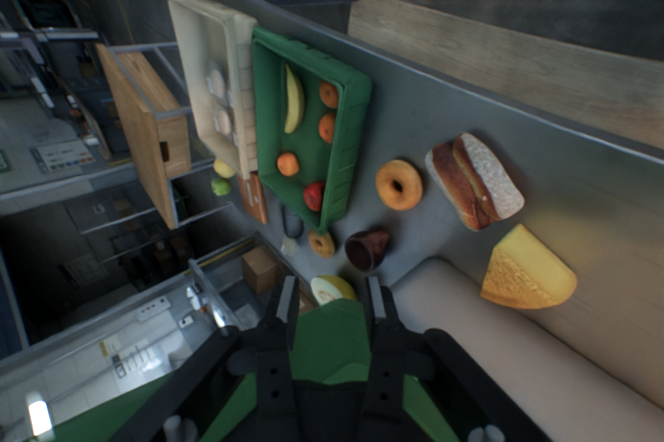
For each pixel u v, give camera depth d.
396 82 0.545
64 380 2.715
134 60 1.643
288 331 0.150
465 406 0.110
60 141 5.117
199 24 0.919
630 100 0.838
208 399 0.119
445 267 0.610
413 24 1.153
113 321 3.104
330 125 0.634
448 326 0.517
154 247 6.492
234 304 3.360
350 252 0.788
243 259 3.094
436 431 0.322
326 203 0.705
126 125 1.874
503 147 0.459
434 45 1.128
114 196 5.329
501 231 0.515
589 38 0.981
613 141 0.380
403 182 0.578
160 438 0.099
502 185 0.449
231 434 0.098
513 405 0.104
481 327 0.521
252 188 1.129
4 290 3.162
